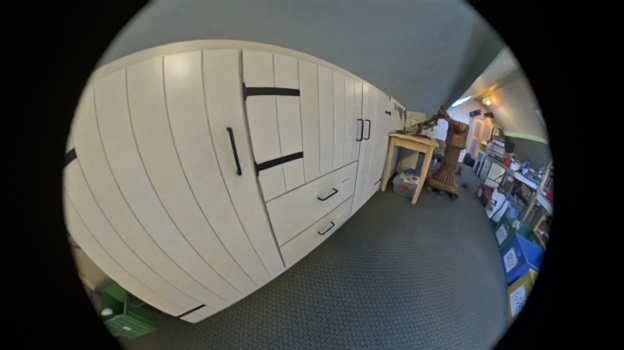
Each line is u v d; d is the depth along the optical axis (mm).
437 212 1094
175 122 195
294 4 143
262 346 349
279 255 669
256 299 586
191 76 173
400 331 345
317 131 520
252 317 486
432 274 569
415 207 1226
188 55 139
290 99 384
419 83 785
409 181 1454
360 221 1145
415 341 264
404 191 1510
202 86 203
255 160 388
